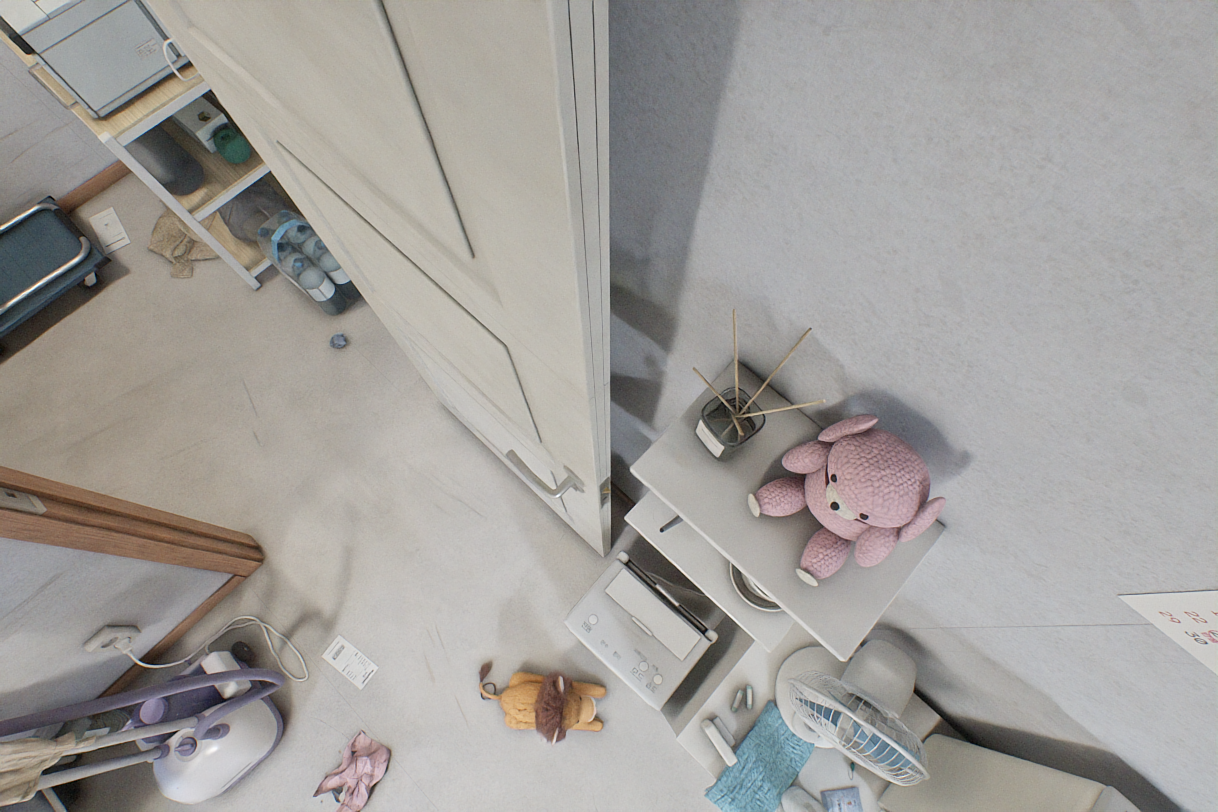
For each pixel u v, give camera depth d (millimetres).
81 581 1498
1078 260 386
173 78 1786
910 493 572
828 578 713
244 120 956
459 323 906
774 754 1245
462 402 1730
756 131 500
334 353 2347
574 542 2107
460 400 1730
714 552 1056
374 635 2006
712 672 1468
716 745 1193
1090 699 788
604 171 373
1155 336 386
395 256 888
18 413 2265
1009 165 375
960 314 485
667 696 1436
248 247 2390
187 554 1728
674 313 843
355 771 1847
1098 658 704
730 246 639
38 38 1510
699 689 1446
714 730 1201
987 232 417
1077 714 845
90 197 2581
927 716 1276
